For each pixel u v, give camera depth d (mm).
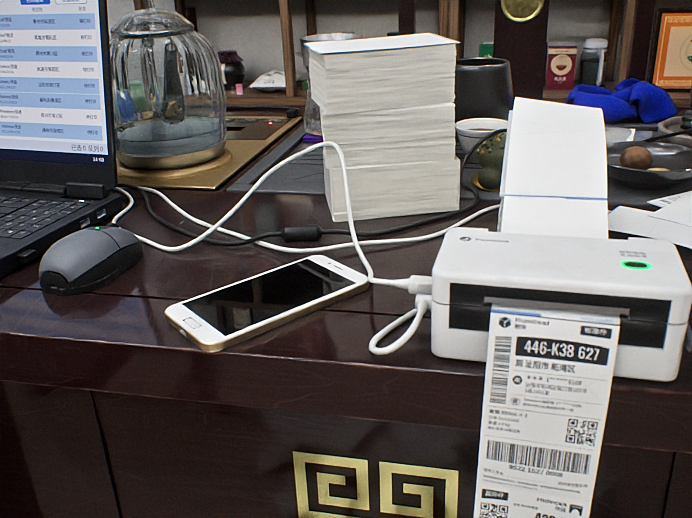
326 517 851
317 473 824
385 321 501
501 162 746
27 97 736
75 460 909
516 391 431
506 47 1536
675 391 410
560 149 548
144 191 786
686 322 401
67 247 565
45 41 713
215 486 872
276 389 474
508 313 423
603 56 1943
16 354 513
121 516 934
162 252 635
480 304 426
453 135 666
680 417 415
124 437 871
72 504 947
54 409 878
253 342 481
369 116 651
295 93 2099
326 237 653
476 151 782
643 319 402
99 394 849
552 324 413
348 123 652
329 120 650
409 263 592
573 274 414
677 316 395
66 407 871
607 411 424
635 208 691
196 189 804
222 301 523
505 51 1540
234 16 2343
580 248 449
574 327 410
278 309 508
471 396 441
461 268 428
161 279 582
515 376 428
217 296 531
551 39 2157
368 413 465
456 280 422
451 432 757
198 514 901
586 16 2108
